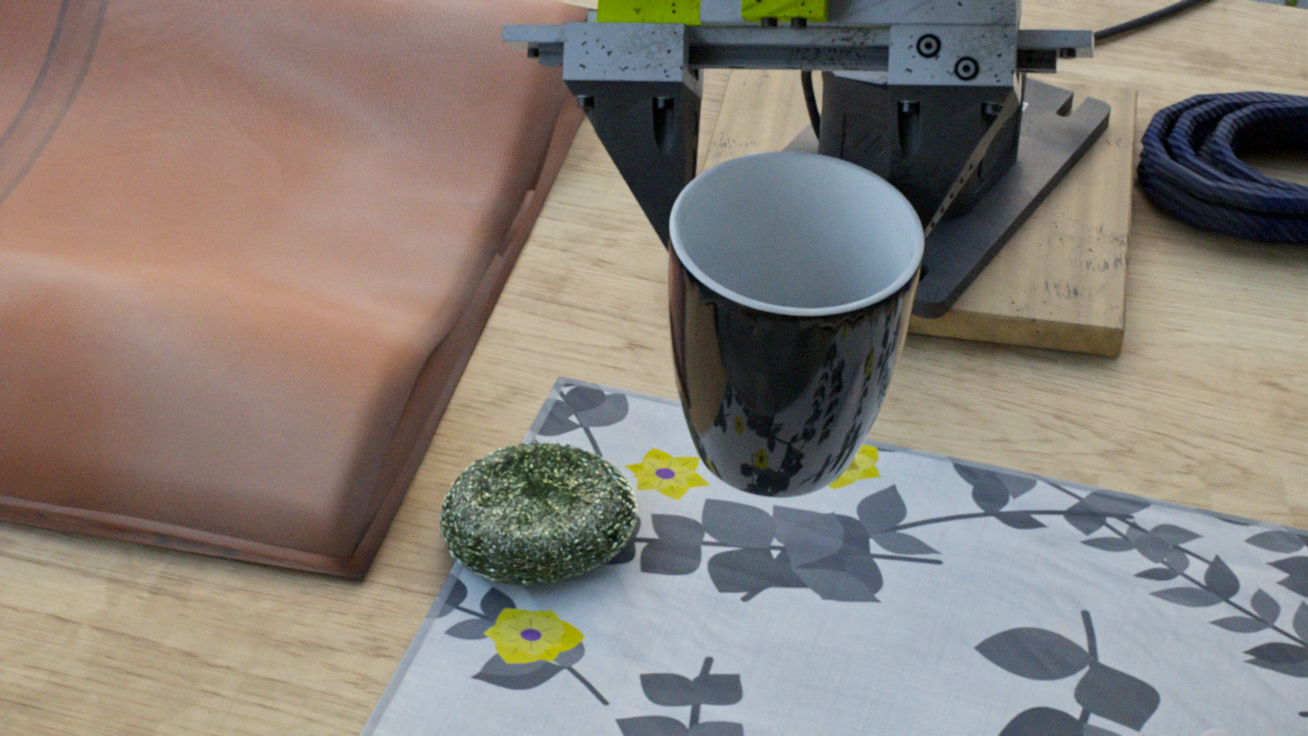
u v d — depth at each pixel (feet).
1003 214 4.217
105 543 3.698
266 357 3.792
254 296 3.953
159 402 3.746
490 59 4.472
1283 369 4.052
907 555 3.697
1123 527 3.750
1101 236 4.228
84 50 4.562
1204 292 4.209
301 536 3.664
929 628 3.580
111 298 3.851
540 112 4.440
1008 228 4.192
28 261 3.972
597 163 4.481
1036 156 4.352
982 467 3.852
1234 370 4.048
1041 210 4.285
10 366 3.786
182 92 4.475
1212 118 4.484
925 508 3.777
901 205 2.836
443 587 3.631
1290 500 3.806
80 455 3.726
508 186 4.368
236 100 4.453
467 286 4.163
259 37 4.508
